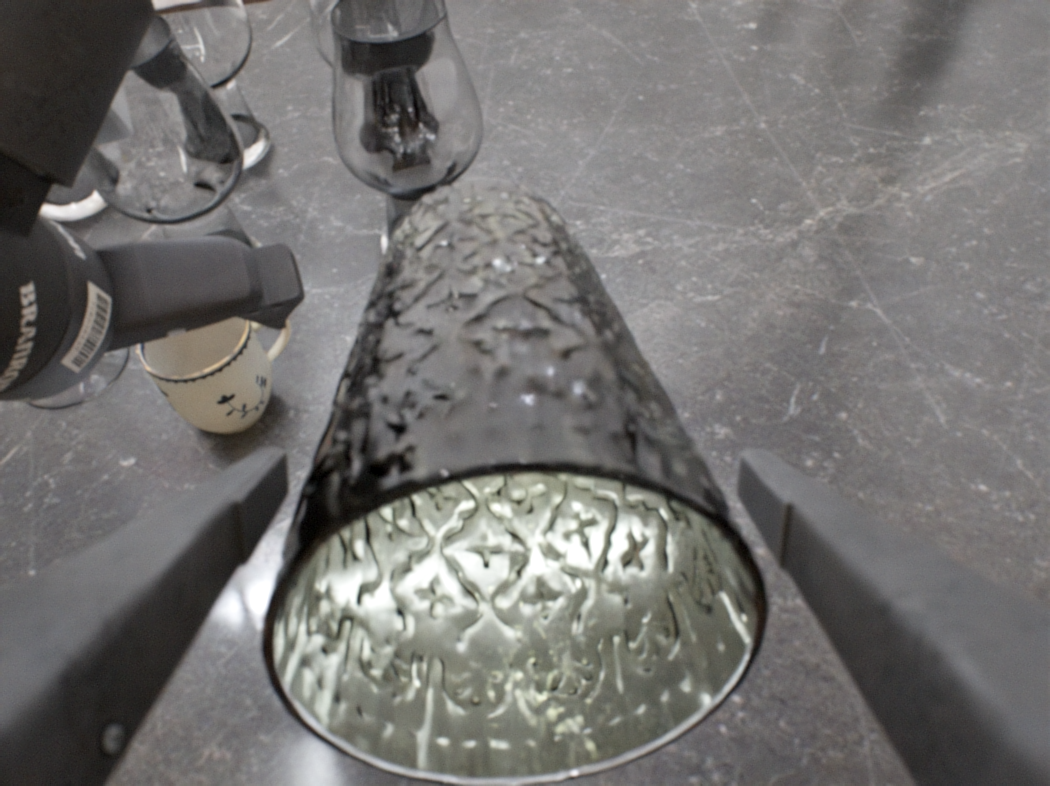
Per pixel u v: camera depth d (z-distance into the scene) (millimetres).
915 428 475
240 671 413
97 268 232
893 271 548
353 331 542
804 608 416
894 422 478
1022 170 600
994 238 561
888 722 87
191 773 385
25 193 181
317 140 665
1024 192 586
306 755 387
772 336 521
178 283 248
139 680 88
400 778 379
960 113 643
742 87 677
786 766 373
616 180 616
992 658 75
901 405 485
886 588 90
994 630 80
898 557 97
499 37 740
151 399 518
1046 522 436
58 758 72
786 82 678
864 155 619
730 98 669
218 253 255
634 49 717
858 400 489
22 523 470
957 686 73
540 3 770
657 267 561
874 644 90
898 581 91
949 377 495
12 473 490
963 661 75
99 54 171
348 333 541
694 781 372
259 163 651
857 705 387
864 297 536
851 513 111
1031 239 559
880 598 89
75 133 174
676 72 694
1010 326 515
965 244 559
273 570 444
